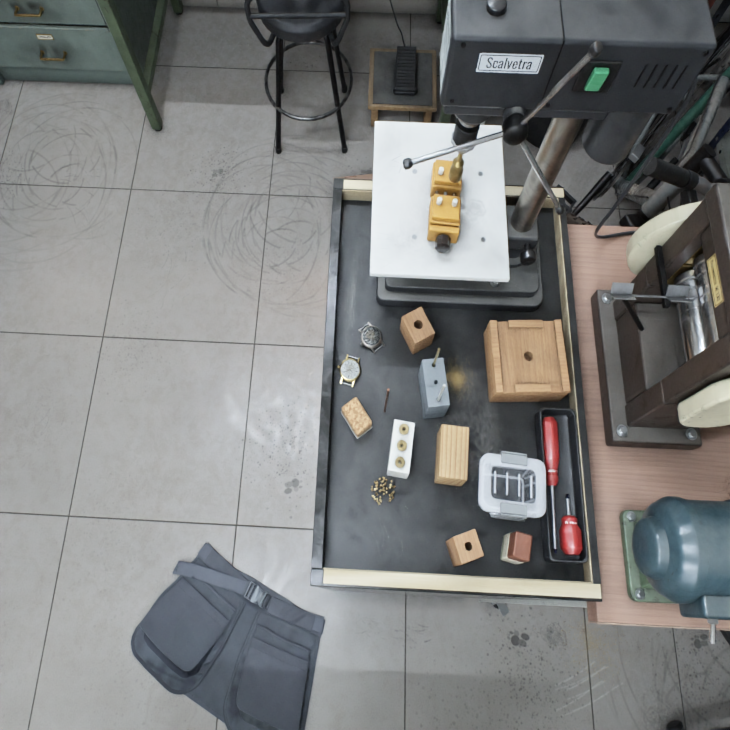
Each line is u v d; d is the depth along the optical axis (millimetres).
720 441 914
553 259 999
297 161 2309
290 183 2276
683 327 786
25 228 2215
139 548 1832
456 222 821
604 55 574
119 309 2103
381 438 898
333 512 862
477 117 669
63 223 2221
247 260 2166
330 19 1829
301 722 1668
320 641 1743
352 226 1022
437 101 2404
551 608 1770
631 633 1746
